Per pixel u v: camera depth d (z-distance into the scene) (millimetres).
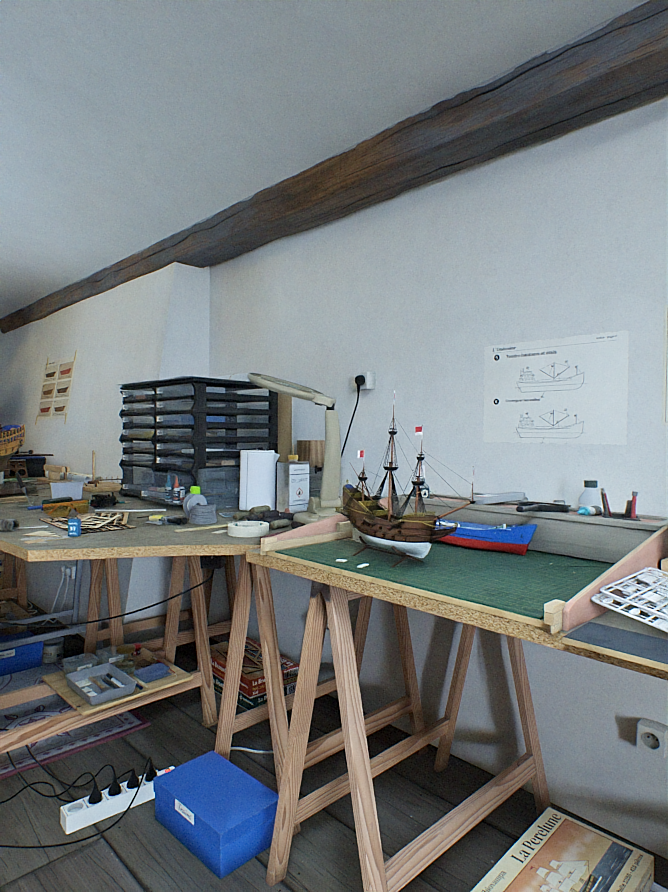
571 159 1585
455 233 1857
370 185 1904
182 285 2810
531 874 1189
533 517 1252
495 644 1764
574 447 1585
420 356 1962
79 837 1485
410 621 2001
